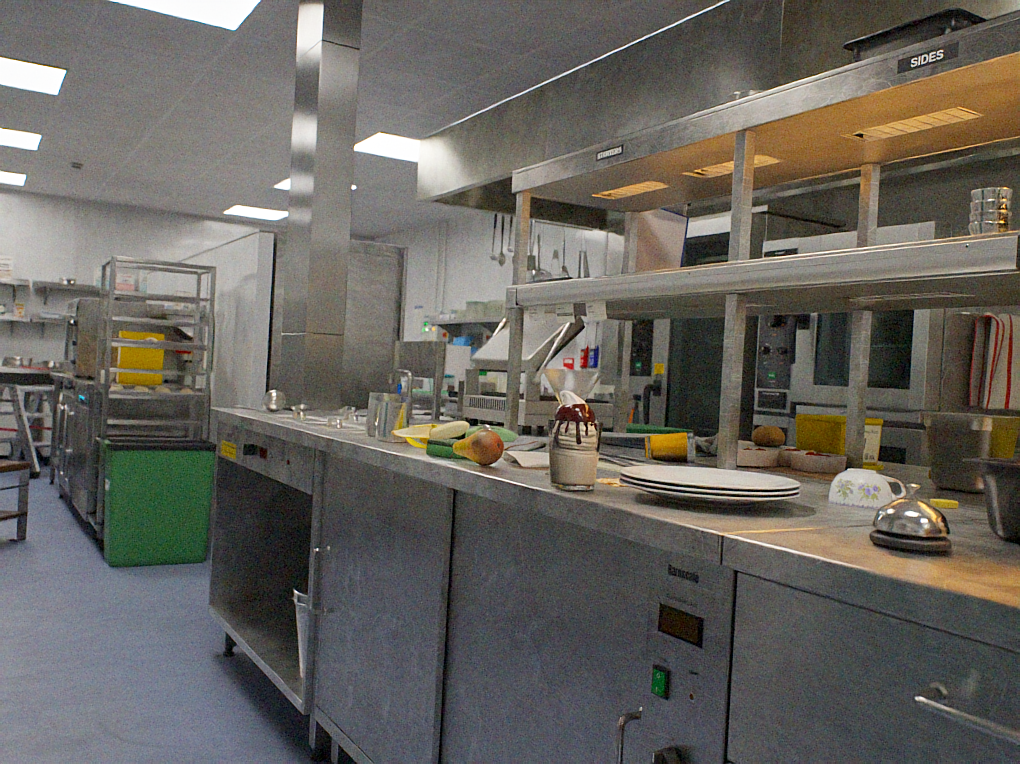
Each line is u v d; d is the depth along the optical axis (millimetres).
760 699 1064
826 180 5030
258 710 2834
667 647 1208
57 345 9124
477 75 4719
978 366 3578
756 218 4254
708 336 4662
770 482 1422
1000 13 2661
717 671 1128
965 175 4429
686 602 1181
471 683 1745
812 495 1558
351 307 5149
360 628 2168
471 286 8697
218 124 5989
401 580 1984
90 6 4078
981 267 1379
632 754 1330
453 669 1809
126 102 5592
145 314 6153
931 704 831
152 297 5328
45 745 2496
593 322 6989
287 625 3141
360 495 2205
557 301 2362
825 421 2137
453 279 9024
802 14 3300
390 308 5270
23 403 8398
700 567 1161
